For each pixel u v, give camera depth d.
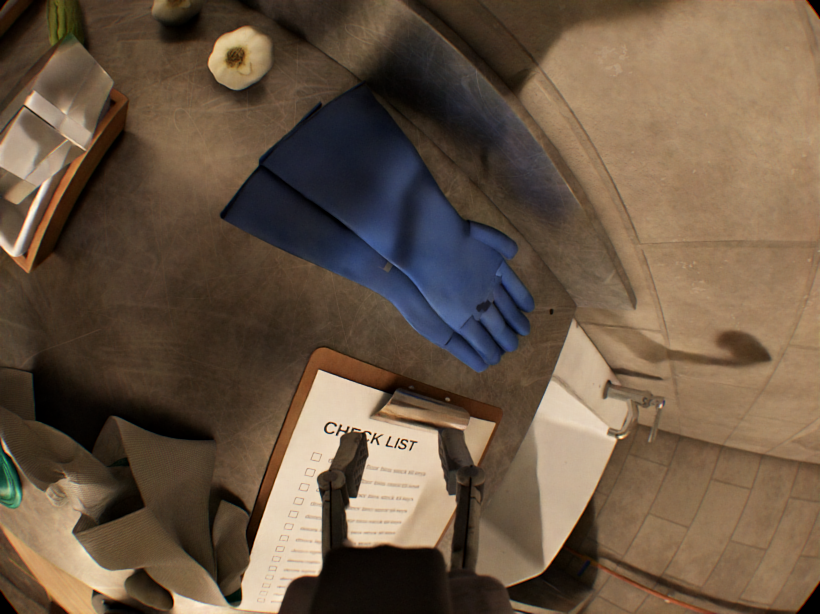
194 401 0.162
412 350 0.247
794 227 0.084
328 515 0.082
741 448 0.507
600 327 0.441
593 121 0.161
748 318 0.190
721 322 0.231
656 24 0.072
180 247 0.155
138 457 0.111
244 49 0.130
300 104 0.186
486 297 0.266
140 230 0.139
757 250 0.132
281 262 0.191
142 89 0.121
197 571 0.108
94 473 0.084
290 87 0.180
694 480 0.622
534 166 0.213
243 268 0.178
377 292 0.228
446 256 0.241
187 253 0.158
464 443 0.127
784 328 0.147
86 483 0.076
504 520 0.763
